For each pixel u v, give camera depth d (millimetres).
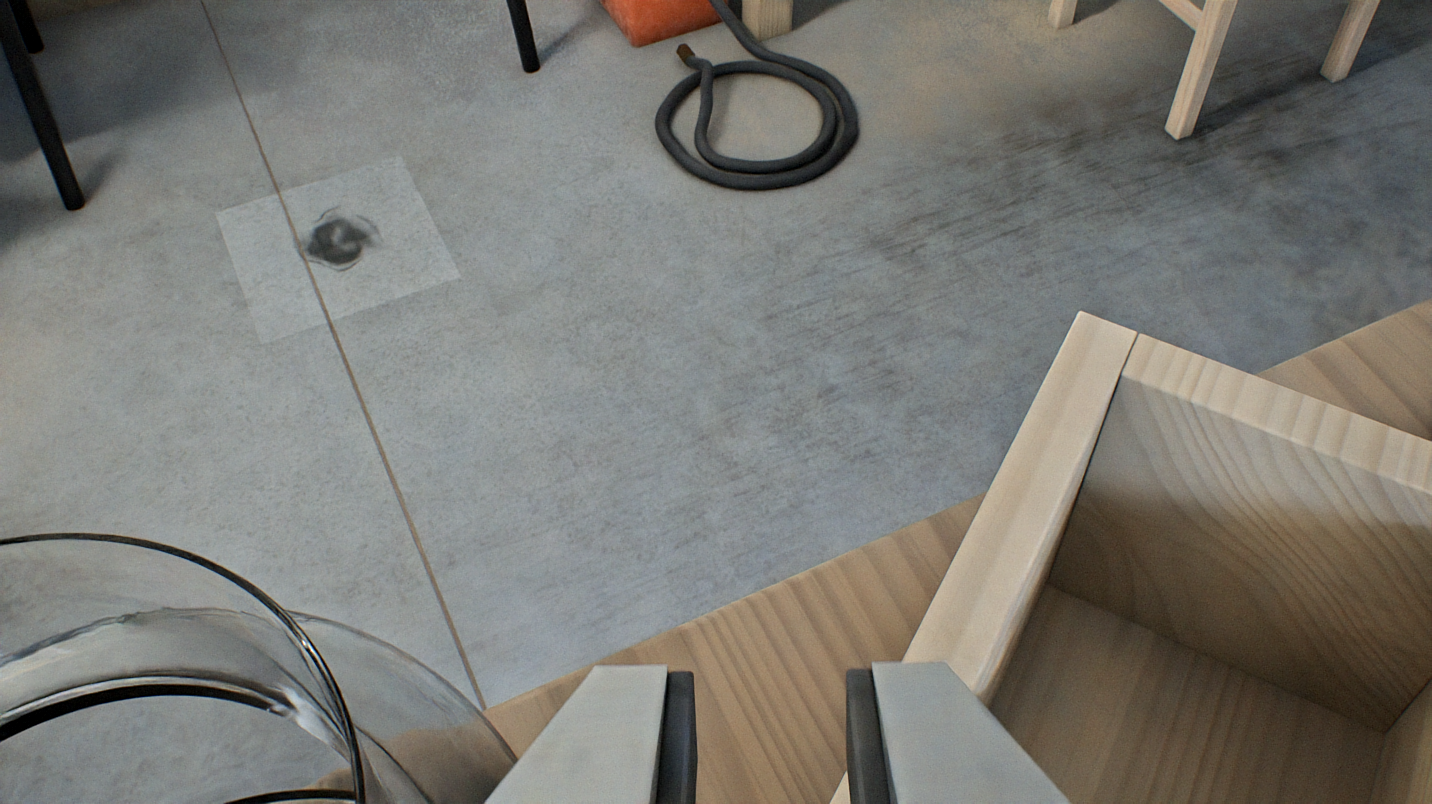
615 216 1846
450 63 2069
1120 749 423
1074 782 417
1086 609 456
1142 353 381
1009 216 1837
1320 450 359
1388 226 1816
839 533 1509
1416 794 365
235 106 2008
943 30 2110
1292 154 1913
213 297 1755
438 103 2008
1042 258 1785
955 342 1691
